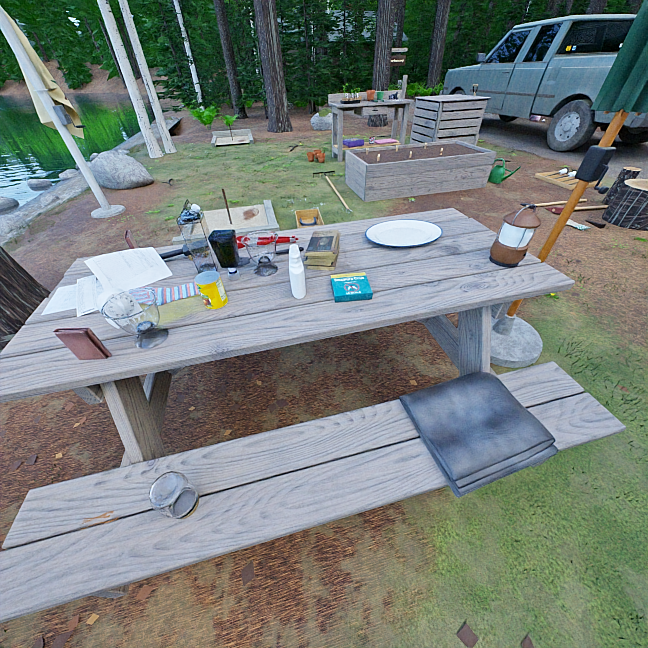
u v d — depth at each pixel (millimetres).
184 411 1454
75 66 45883
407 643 846
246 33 15500
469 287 952
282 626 880
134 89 5327
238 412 1439
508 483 1157
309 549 1019
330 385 1543
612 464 1197
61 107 2930
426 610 895
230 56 9476
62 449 1325
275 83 7279
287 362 1675
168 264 1137
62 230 3261
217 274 878
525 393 988
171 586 957
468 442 812
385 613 893
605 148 1037
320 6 9634
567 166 4479
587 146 5483
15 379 722
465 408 916
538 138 6189
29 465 1275
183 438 1346
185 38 9963
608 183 3847
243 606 916
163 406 1171
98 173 4252
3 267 1758
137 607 922
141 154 6315
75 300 971
